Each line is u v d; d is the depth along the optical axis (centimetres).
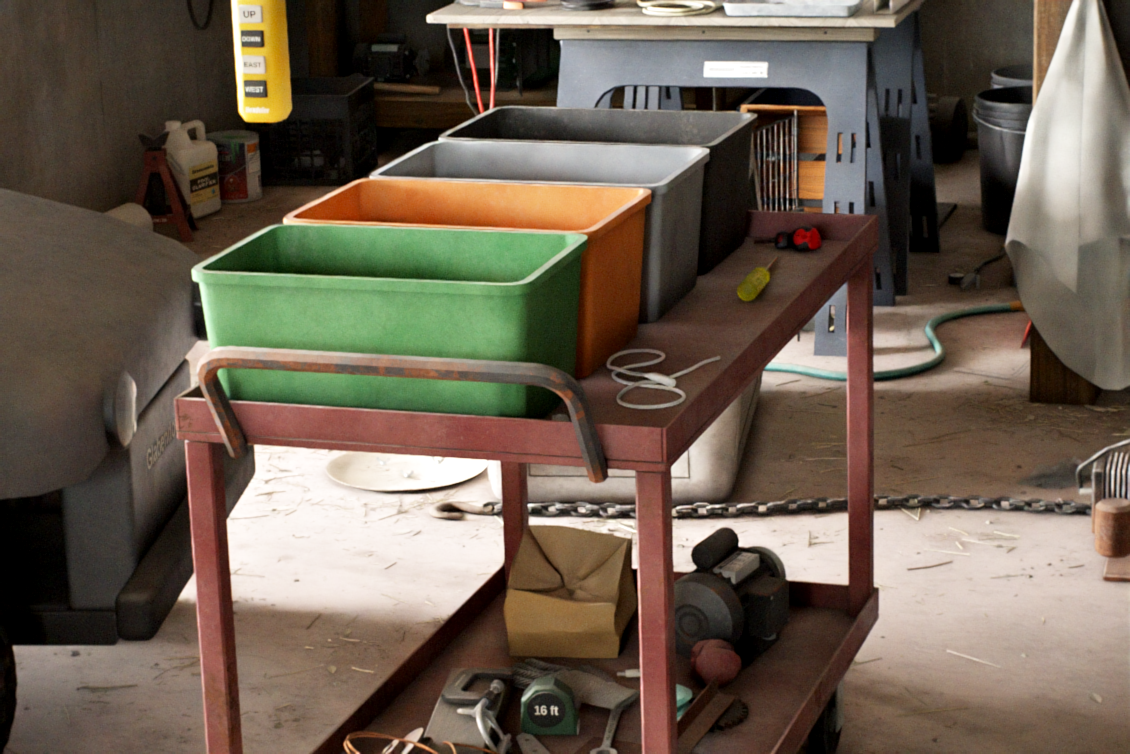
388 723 389.9
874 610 422.7
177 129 808.6
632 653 412.7
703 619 401.8
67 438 389.0
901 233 699.9
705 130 412.2
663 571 313.1
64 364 397.1
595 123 417.6
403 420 317.7
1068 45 575.6
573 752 377.9
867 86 648.0
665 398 333.7
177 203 787.2
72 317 415.7
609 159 389.1
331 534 533.3
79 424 390.1
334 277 317.5
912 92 702.7
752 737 380.8
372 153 879.9
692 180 378.1
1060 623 474.6
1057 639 467.5
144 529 423.6
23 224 457.1
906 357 642.9
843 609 427.7
